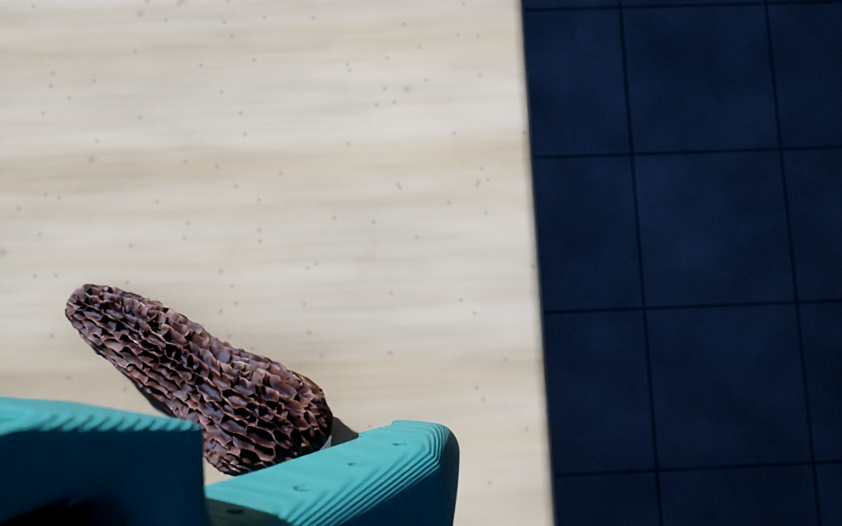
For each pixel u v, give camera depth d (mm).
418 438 97
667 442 992
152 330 149
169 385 146
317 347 162
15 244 163
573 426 991
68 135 166
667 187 1033
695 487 986
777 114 1050
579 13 1059
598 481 984
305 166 167
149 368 146
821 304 1020
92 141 166
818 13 1069
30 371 160
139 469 54
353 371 162
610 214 1026
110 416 54
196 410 143
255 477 81
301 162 167
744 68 1056
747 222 1030
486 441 161
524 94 170
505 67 171
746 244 1027
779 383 1006
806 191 1038
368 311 163
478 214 166
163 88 168
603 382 999
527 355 163
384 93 169
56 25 169
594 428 992
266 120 167
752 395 1003
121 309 151
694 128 1044
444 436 103
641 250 1022
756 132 1046
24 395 159
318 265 164
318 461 87
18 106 166
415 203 166
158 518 55
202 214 165
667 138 1041
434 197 167
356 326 163
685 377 1003
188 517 57
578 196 1028
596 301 1011
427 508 87
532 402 162
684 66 1054
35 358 160
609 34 1057
